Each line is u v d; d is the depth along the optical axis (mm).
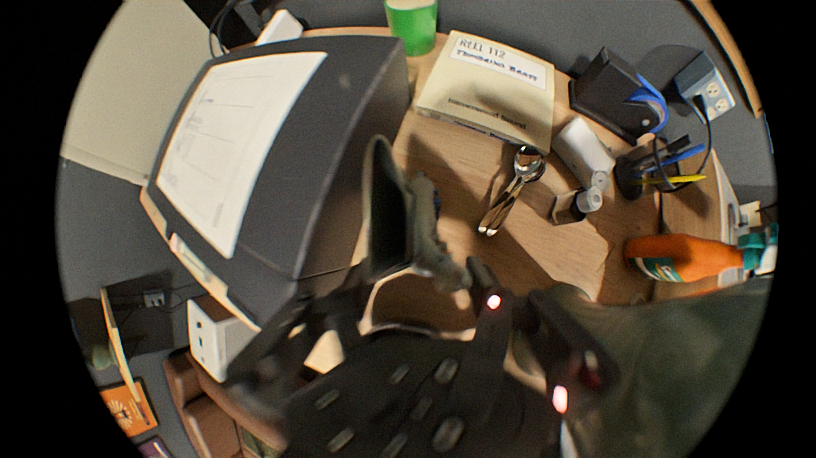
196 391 414
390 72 165
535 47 268
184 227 144
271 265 133
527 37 255
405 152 265
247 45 350
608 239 232
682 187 150
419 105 251
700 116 101
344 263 217
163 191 157
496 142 261
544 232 241
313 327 84
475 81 253
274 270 132
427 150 264
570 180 248
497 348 54
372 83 149
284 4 255
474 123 246
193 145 159
